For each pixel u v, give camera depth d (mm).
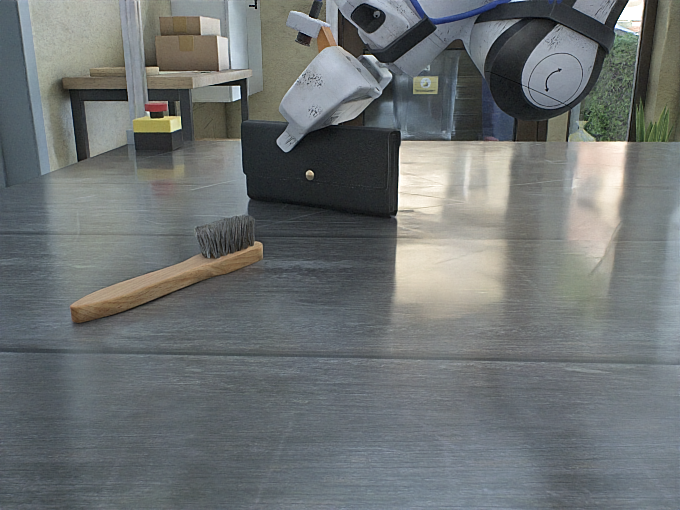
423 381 343
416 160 1057
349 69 614
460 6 617
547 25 559
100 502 251
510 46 573
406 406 319
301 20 674
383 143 655
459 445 287
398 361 365
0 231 640
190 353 376
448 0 612
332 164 694
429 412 313
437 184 861
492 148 1187
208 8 2529
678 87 3446
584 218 681
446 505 249
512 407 317
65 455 281
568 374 350
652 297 460
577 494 255
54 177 922
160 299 460
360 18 608
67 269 525
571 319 422
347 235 620
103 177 921
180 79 1576
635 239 603
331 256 556
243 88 2412
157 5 2368
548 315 429
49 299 461
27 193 816
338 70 606
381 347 383
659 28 3436
